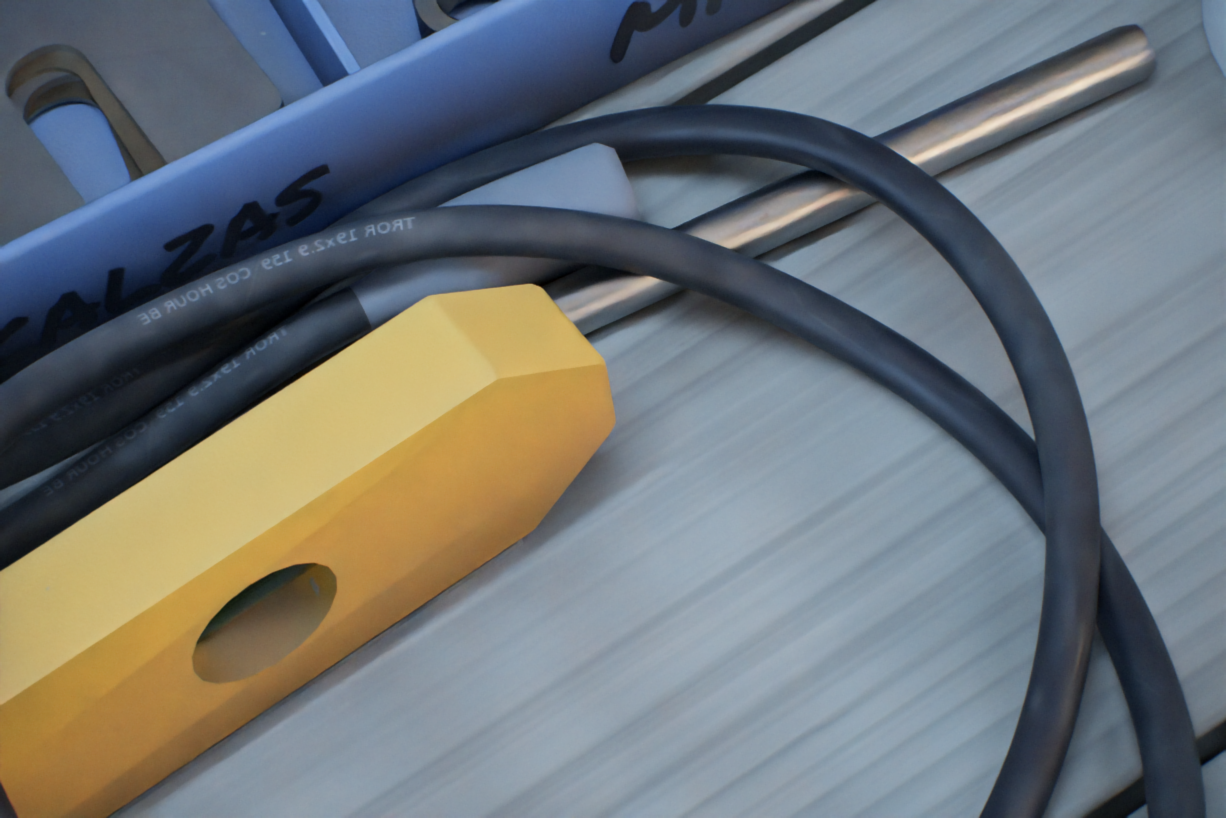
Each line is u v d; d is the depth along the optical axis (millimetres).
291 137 432
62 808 403
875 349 429
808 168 444
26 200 452
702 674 416
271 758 416
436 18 458
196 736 411
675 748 411
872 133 456
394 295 437
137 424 435
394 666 421
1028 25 462
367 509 396
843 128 438
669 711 414
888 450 430
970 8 465
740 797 407
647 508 429
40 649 380
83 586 384
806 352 439
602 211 437
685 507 429
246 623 413
